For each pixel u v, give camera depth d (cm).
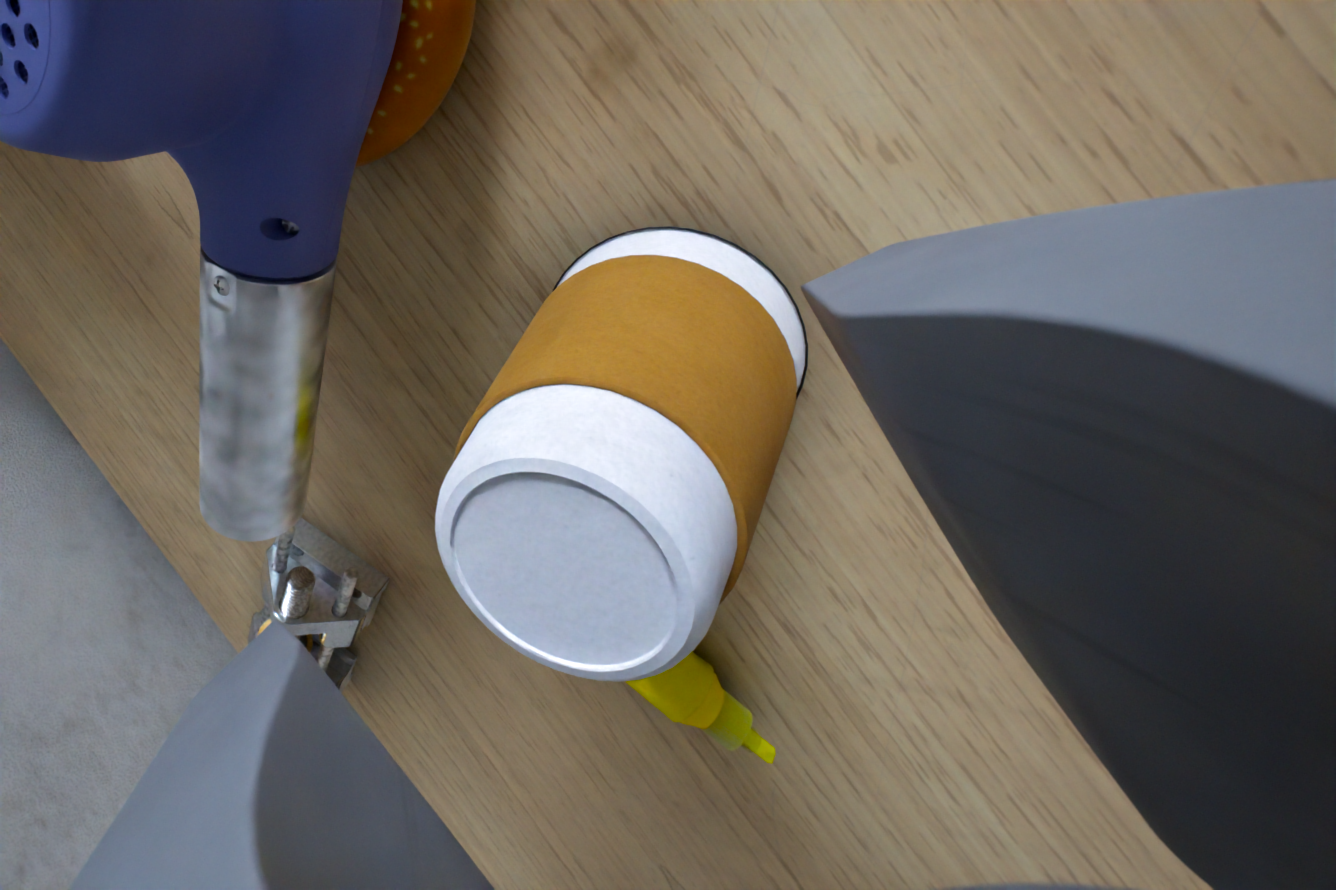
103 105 10.7
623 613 9.5
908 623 18.4
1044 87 13.1
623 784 26.6
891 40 13.9
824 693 20.6
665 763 25.0
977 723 18.6
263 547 33.0
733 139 16.0
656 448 9.4
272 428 18.2
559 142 18.2
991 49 13.3
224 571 35.8
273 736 5.5
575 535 9.5
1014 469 5.4
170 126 11.9
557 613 10.1
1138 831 17.7
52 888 31.4
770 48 15.0
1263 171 12.3
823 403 17.3
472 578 10.7
